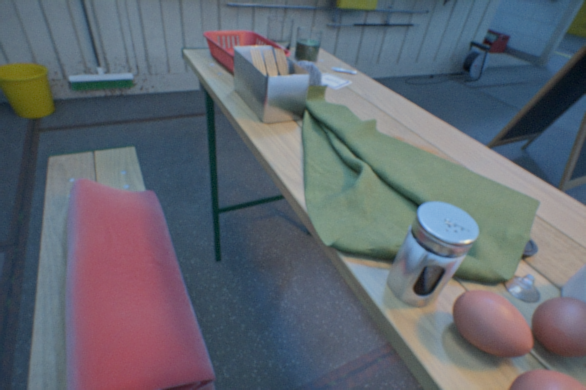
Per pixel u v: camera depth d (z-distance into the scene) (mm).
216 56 965
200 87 975
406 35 3372
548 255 485
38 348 593
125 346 530
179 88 2669
